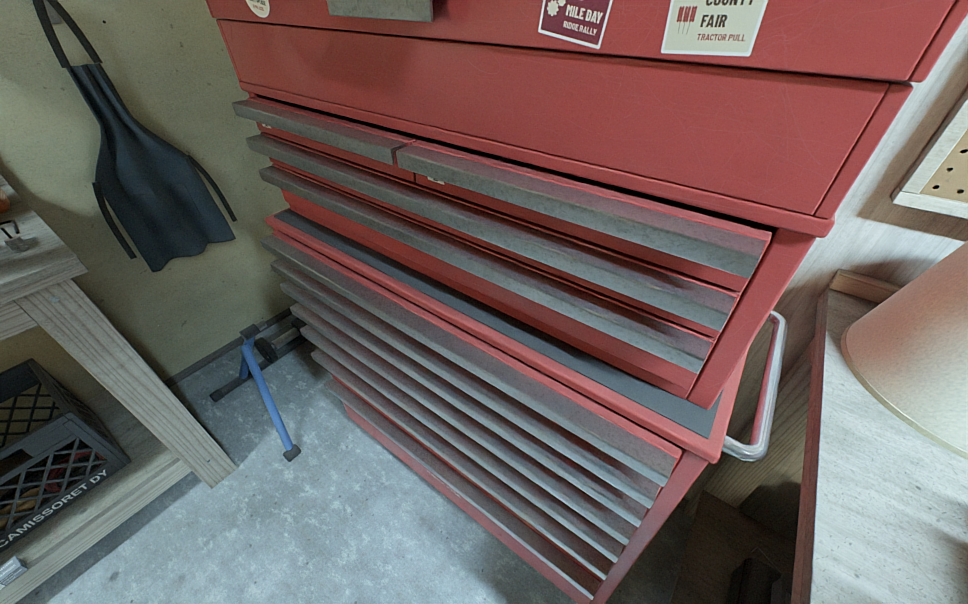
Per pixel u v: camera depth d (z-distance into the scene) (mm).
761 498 1057
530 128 402
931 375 454
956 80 496
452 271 597
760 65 268
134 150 1205
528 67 370
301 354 1743
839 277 666
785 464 954
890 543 374
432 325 623
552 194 386
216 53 1315
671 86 309
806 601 345
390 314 643
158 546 1152
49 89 1050
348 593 1063
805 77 261
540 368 534
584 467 524
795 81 264
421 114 482
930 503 403
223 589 1070
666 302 368
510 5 346
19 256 765
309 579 1088
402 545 1154
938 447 451
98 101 1100
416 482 1298
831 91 256
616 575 749
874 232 623
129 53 1147
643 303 419
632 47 307
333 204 649
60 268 752
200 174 1407
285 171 748
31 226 858
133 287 1369
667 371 448
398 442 1002
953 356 437
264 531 1183
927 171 533
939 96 511
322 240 774
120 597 1057
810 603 339
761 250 306
